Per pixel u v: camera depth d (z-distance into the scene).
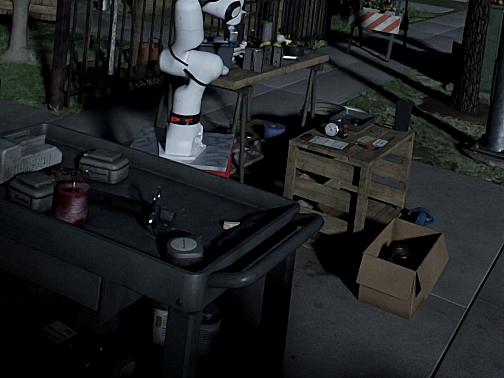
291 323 2.705
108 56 5.256
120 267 1.418
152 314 1.746
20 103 5.000
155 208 1.547
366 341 2.654
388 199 3.803
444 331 2.785
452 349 2.680
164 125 4.817
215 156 2.697
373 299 2.885
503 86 4.910
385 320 2.802
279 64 3.565
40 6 7.783
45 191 1.627
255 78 3.321
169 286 1.362
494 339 2.791
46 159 1.866
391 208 3.816
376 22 8.030
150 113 5.050
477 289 3.134
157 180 1.872
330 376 2.440
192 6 2.557
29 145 1.852
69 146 2.053
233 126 3.267
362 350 2.599
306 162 3.378
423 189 4.198
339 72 7.087
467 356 2.655
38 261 1.569
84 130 4.559
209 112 5.225
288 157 3.379
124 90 5.624
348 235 3.295
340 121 3.767
